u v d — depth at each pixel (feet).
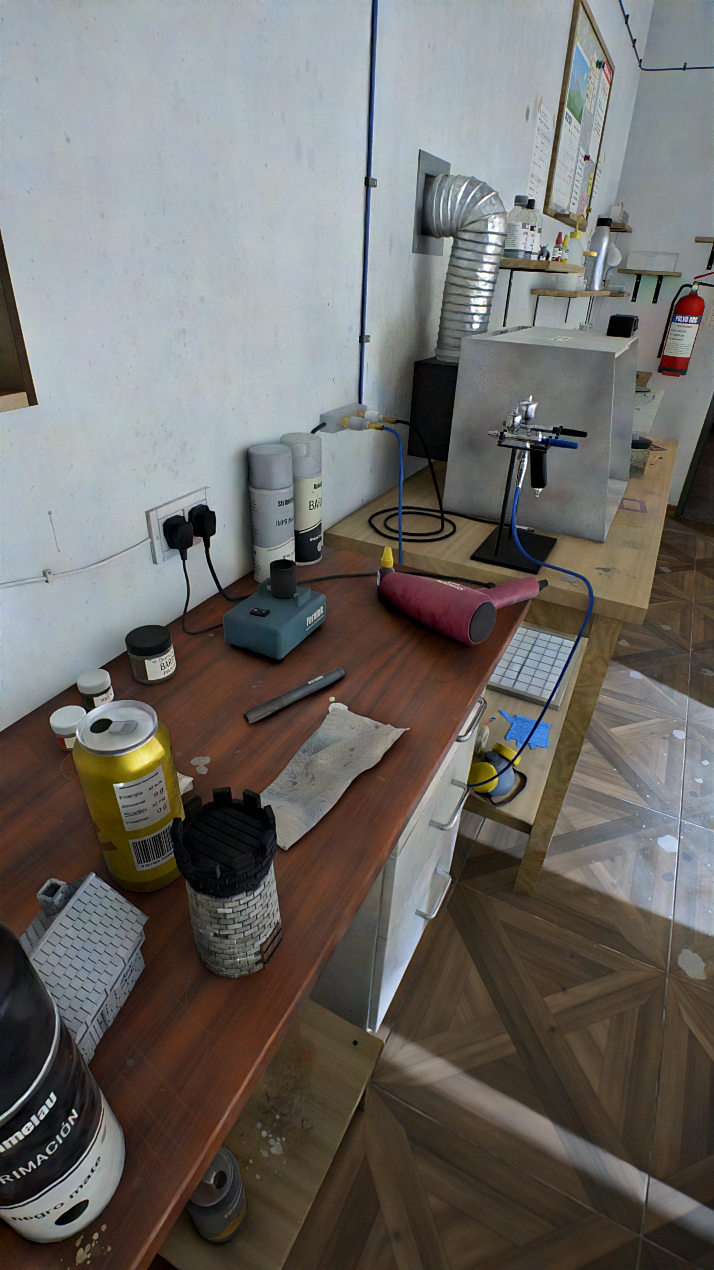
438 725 2.162
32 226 1.673
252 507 2.873
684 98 8.892
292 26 2.323
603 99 7.124
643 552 3.583
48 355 1.837
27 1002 0.727
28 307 1.735
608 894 4.538
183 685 2.317
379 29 2.833
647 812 5.253
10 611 1.976
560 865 4.757
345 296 3.268
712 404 10.687
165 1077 1.189
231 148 2.241
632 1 7.301
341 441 3.697
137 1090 1.167
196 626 2.692
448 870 4.244
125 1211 1.004
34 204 1.658
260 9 2.153
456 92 3.738
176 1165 1.065
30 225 1.667
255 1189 2.444
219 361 2.533
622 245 10.195
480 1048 3.594
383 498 4.252
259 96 2.285
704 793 5.464
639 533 3.849
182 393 2.396
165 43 1.858
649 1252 2.785
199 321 2.364
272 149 2.438
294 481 3.014
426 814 2.855
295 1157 2.546
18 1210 0.856
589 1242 2.820
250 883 1.212
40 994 0.773
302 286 2.897
